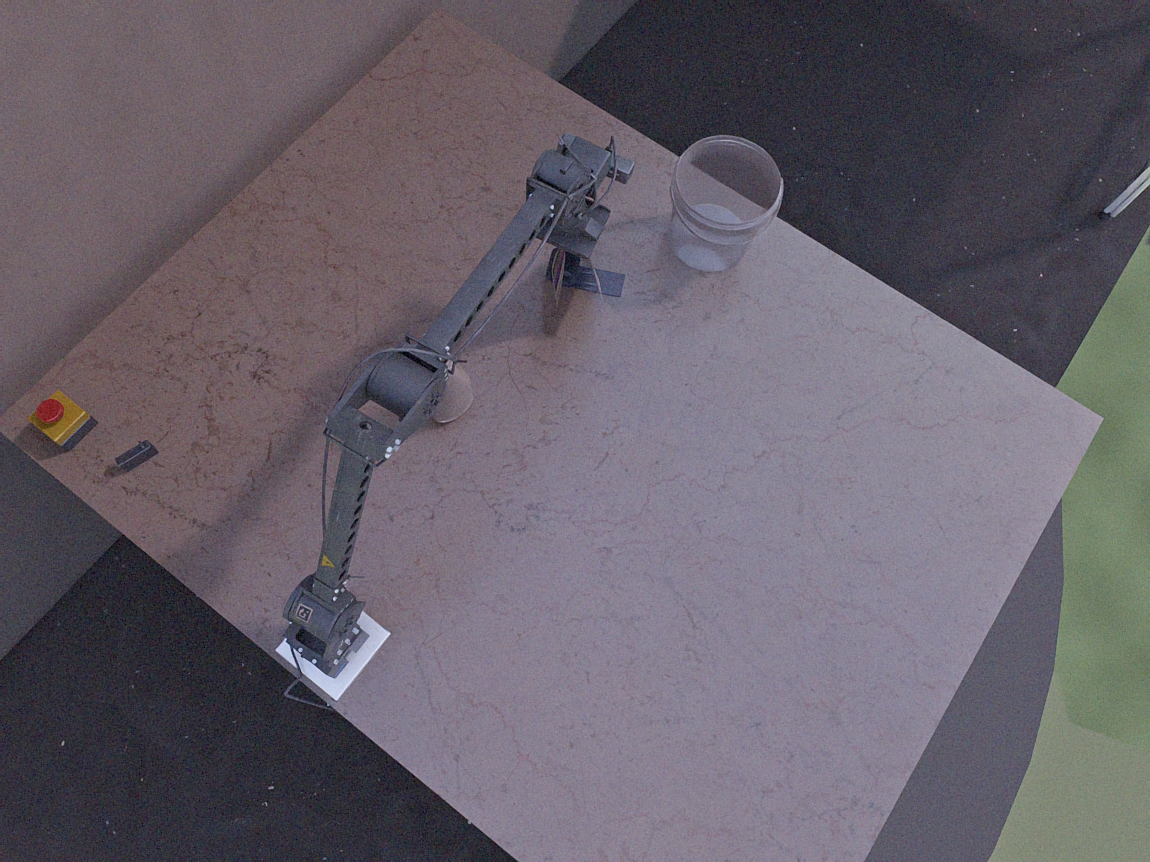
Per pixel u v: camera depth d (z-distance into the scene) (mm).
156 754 2071
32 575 2028
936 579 1535
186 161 1665
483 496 1557
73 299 1632
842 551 1546
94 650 2150
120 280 1704
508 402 1624
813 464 1603
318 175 1787
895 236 2674
